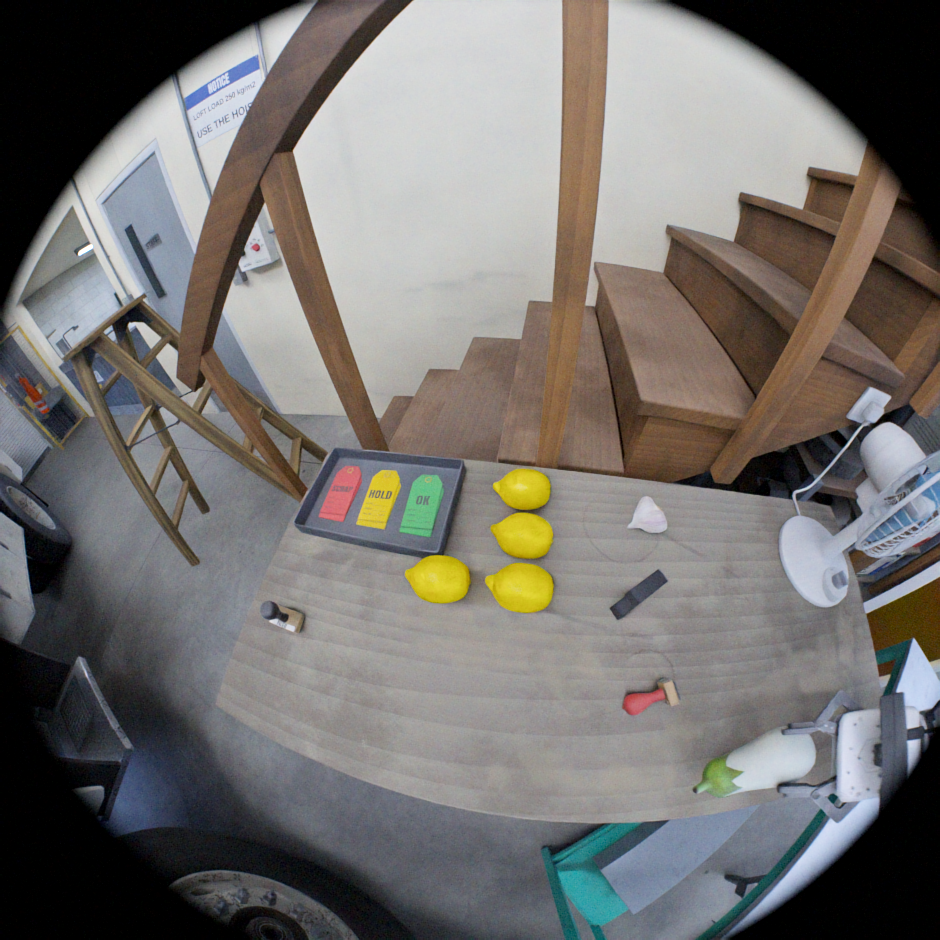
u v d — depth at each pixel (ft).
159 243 3.439
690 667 1.270
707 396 1.728
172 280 4.170
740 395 1.743
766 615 1.355
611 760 1.061
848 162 1.233
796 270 1.809
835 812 0.363
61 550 4.276
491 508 1.912
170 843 1.037
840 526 2.582
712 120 1.692
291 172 0.885
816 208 1.788
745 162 1.923
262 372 6.106
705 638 1.346
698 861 1.493
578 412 2.632
